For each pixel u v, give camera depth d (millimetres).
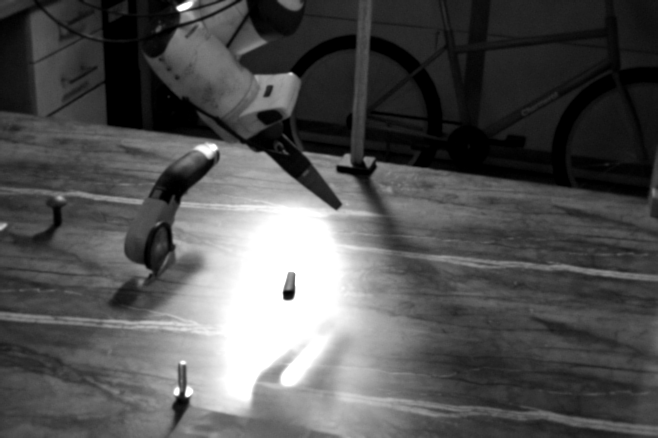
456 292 1527
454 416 1252
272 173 1899
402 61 3792
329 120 4456
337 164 1917
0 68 3107
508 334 1427
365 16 1815
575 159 4229
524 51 4122
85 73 3289
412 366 1346
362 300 1495
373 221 1733
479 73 4203
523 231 1721
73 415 1225
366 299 1498
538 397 1295
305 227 1702
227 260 1589
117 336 1383
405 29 4216
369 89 4355
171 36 1314
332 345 1384
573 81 3662
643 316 1485
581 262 1629
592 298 1527
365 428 1224
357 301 1492
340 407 1260
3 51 3082
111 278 1524
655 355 1393
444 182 1893
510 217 1768
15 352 1340
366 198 1816
